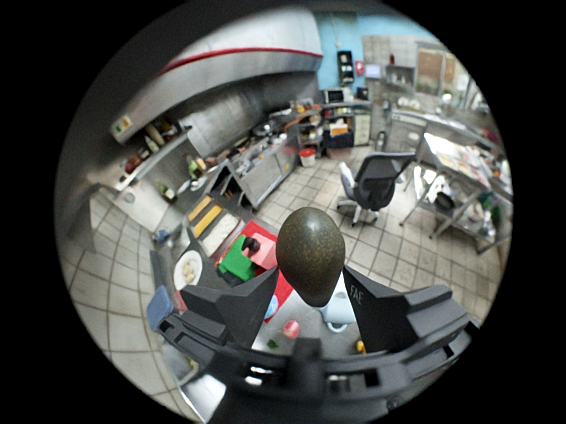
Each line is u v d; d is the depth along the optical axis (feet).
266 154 5.651
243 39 1.619
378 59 3.240
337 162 6.930
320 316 0.943
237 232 1.842
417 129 3.835
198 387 0.404
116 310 0.483
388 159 1.894
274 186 6.748
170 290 1.456
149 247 2.066
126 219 1.822
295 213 0.320
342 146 6.293
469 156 1.311
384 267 3.119
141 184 2.426
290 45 2.559
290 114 6.235
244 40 1.654
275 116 6.889
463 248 1.976
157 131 2.429
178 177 3.854
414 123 3.822
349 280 0.272
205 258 1.710
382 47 2.519
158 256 2.045
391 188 2.823
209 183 3.267
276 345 0.828
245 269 1.388
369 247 3.687
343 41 3.137
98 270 0.554
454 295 1.435
